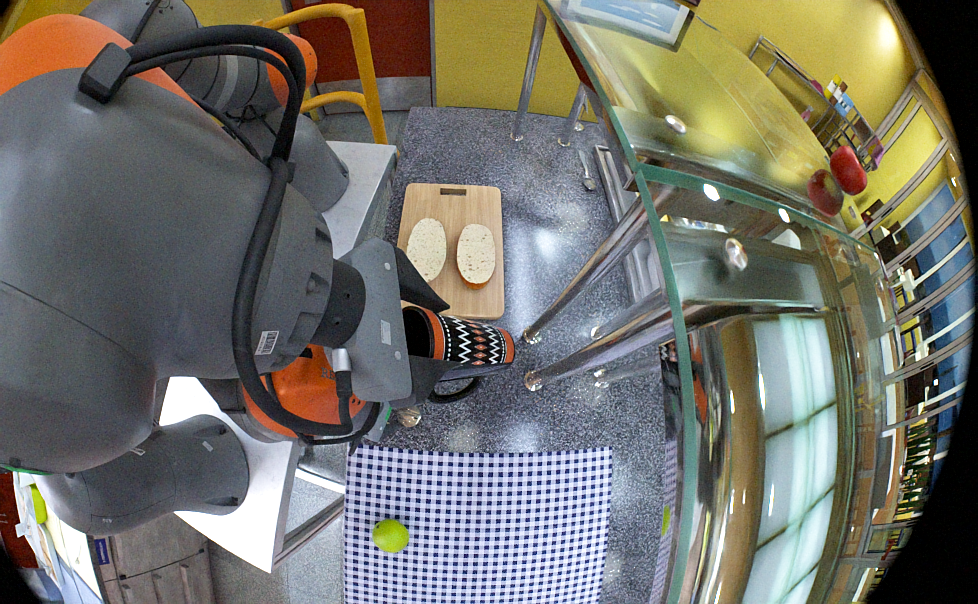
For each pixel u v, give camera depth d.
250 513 0.444
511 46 1.648
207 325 0.080
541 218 0.777
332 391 0.269
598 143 0.918
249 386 0.081
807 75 0.987
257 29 0.060
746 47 1.122
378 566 0.440
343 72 1.893
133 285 0.052
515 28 1.523
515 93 1.996
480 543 0.469
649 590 0.382
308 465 1.237
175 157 0.061
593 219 0.782
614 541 0.455
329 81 1.954
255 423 0.264
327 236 0.133
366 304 0.186
